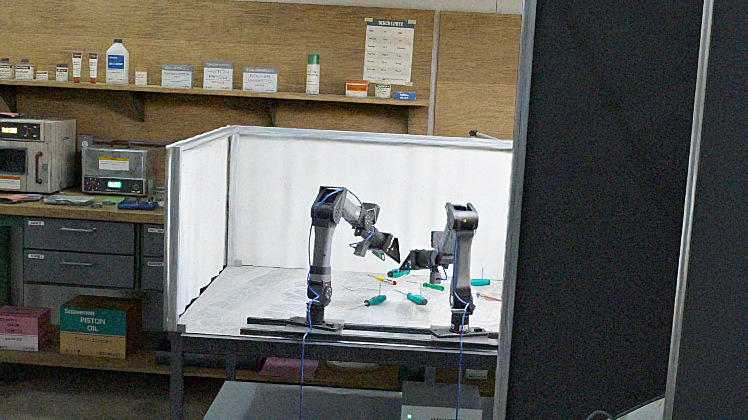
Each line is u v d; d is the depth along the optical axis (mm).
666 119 1615
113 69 4826
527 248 1655
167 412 4497
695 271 587
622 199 1637
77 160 5123
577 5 1593
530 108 1621
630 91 1610
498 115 4977
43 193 4824
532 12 1578
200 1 4971
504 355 1668
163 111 5062
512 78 4947
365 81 4763
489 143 4116
